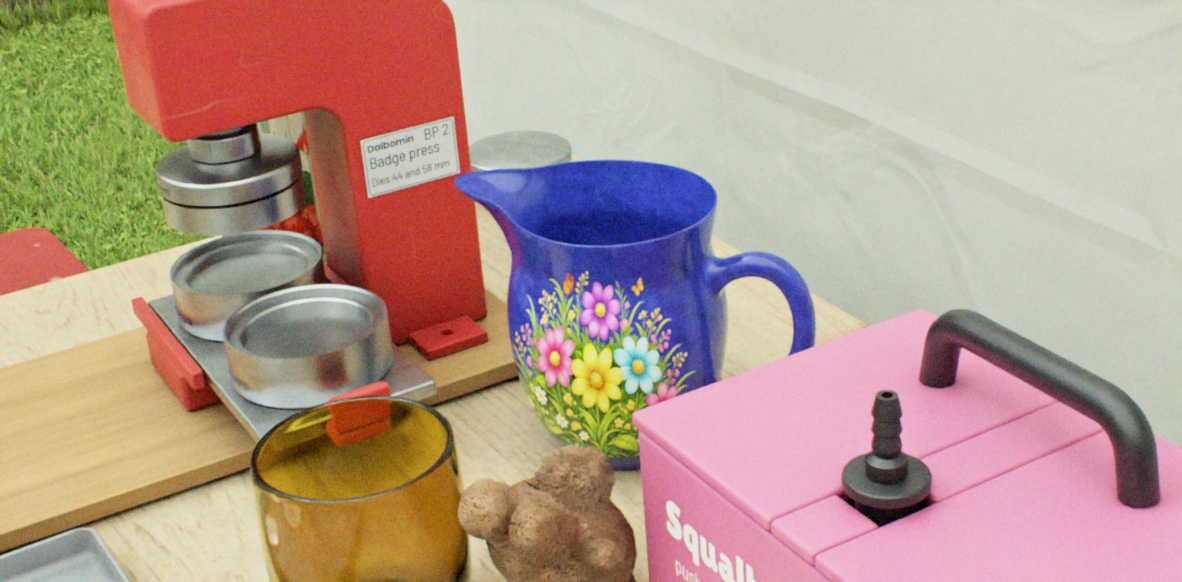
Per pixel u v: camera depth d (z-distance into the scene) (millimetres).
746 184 1207
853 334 666
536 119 1480
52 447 792
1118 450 543
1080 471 567
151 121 770
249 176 782
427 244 847
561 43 1395
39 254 2132
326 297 798
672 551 626
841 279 1136
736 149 1205
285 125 924
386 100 807
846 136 1085
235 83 765
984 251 994
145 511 759
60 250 2139
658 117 1288
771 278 720
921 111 1010
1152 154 855
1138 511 544
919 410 610
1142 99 850
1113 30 854
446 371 833
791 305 723
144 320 844
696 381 735
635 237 794
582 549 625
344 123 801
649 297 710
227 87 763
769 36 1129
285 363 736
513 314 739
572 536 601
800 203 1154
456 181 754
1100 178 892
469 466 774
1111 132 876
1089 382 553
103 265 2797
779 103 1141
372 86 801
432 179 835
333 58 785
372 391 727
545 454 779
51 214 2983
